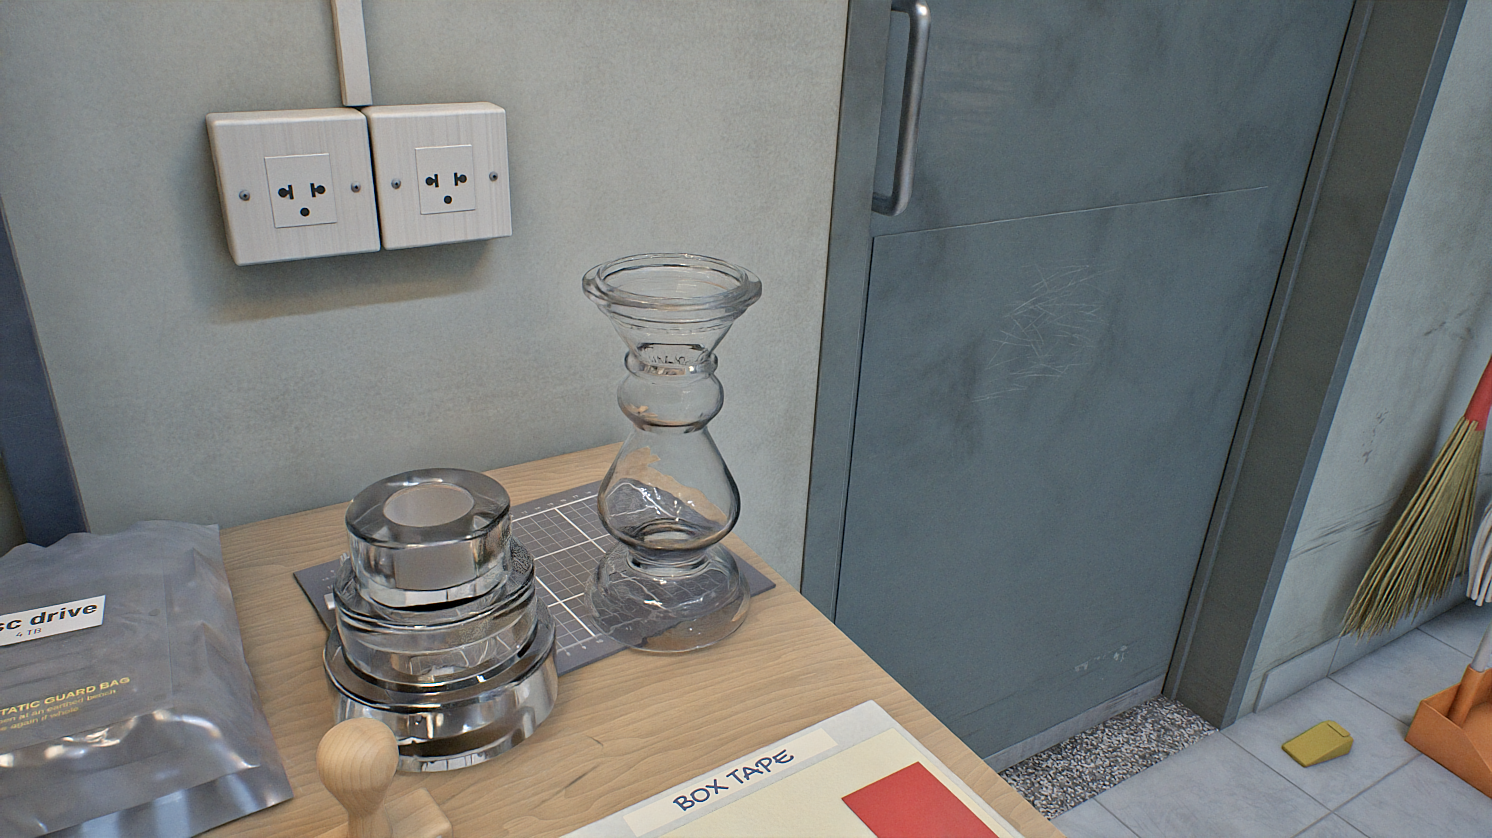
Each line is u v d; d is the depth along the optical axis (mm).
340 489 731
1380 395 1534
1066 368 1280
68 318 601
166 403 648
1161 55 1152
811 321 898
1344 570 1720
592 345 793
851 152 845
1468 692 1699
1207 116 1235
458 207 665
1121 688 1695
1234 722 1718
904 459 1188
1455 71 1289
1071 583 1482
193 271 626
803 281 876
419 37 641
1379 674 1858
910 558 1266
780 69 784
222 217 623
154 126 586
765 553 982
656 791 494
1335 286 1398
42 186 569
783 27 771
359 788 410
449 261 708
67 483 591
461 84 666
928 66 988
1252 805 1558
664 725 535
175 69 580
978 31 1003
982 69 1025
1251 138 1297
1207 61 1196
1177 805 1551
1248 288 1427
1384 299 1424
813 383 928
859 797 489
